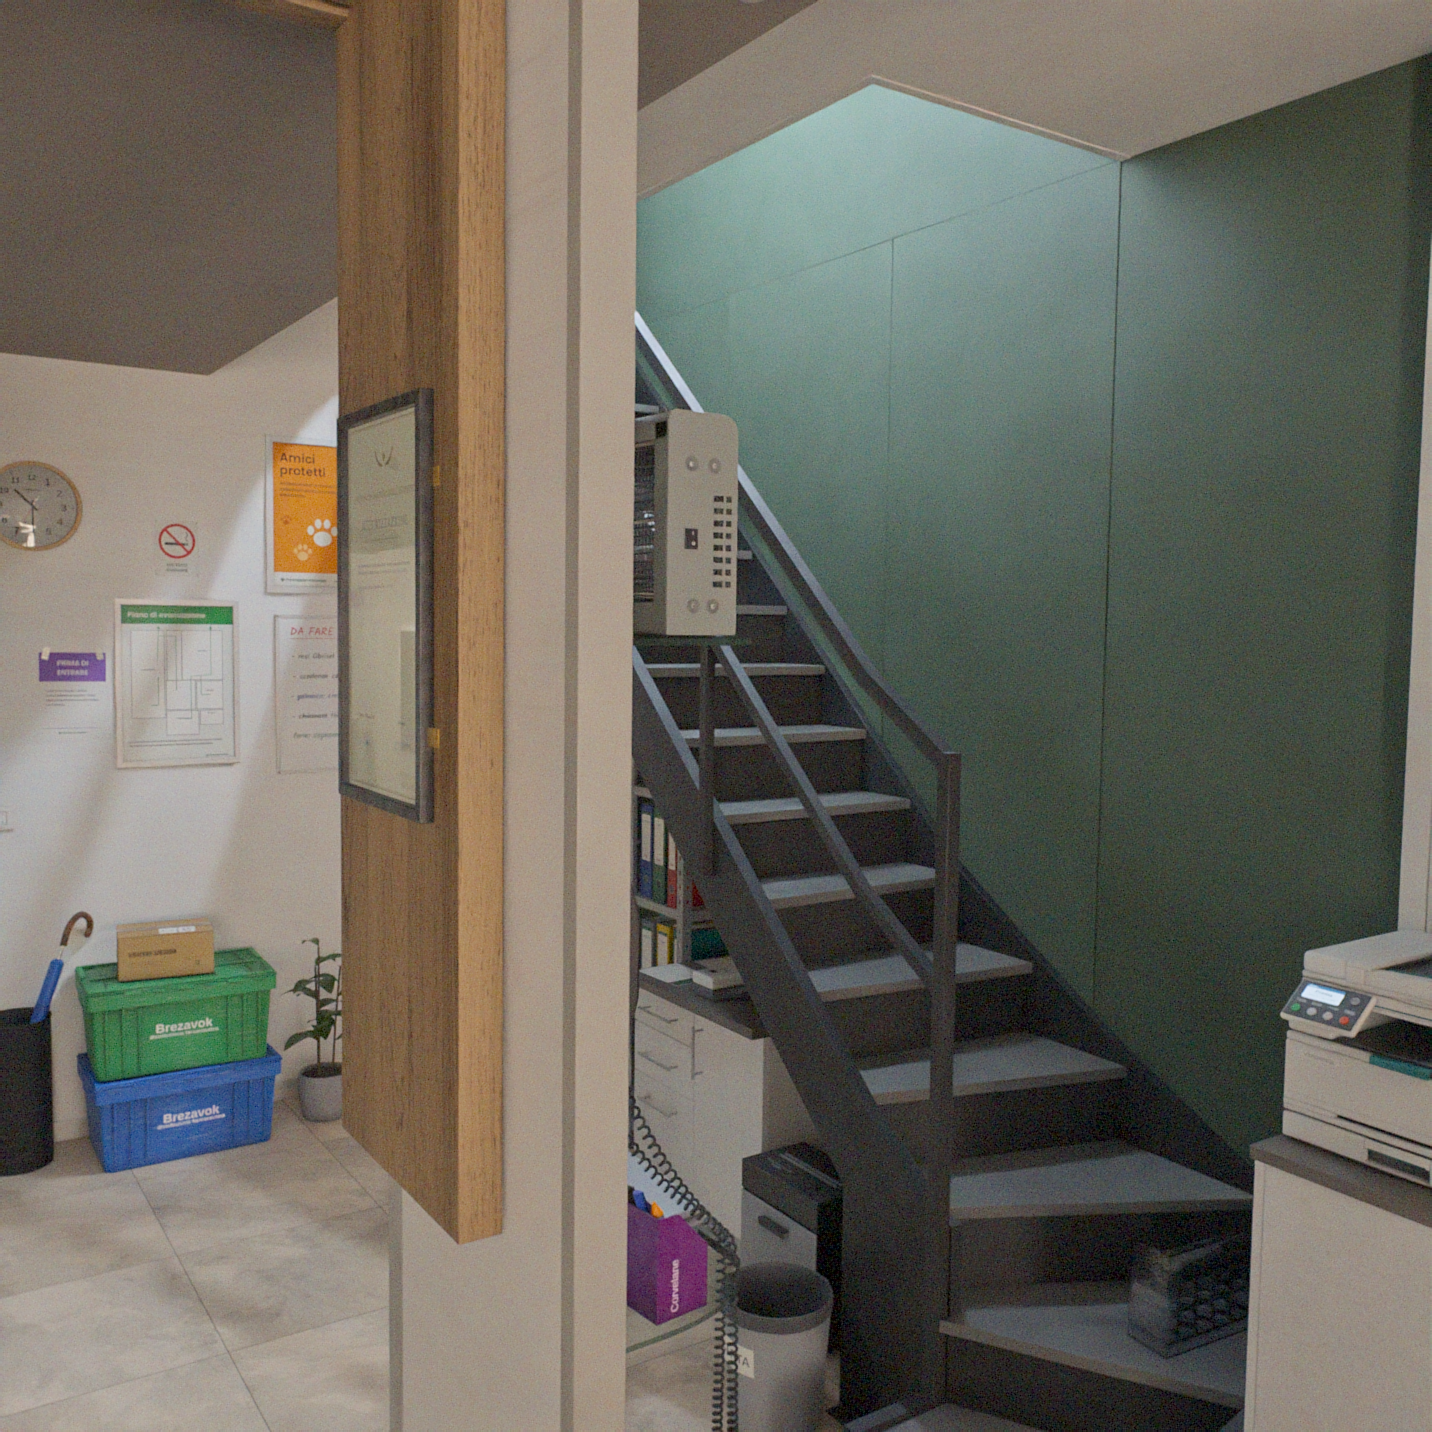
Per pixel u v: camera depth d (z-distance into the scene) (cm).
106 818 464.4
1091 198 334.1
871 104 402.8
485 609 148.4
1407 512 269.3
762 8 183.6
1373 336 274.2
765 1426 297.8
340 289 177.2
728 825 351.6
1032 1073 321.7
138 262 321.6
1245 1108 304.1
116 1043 434.0
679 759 364.4
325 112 223.8
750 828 361.8
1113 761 333.0
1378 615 274.9
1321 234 283.2
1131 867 329.2
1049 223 345.7
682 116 302.3
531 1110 148.8
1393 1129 221.3
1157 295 318.3
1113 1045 330.8
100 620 459.3
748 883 339.0
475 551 147.2
